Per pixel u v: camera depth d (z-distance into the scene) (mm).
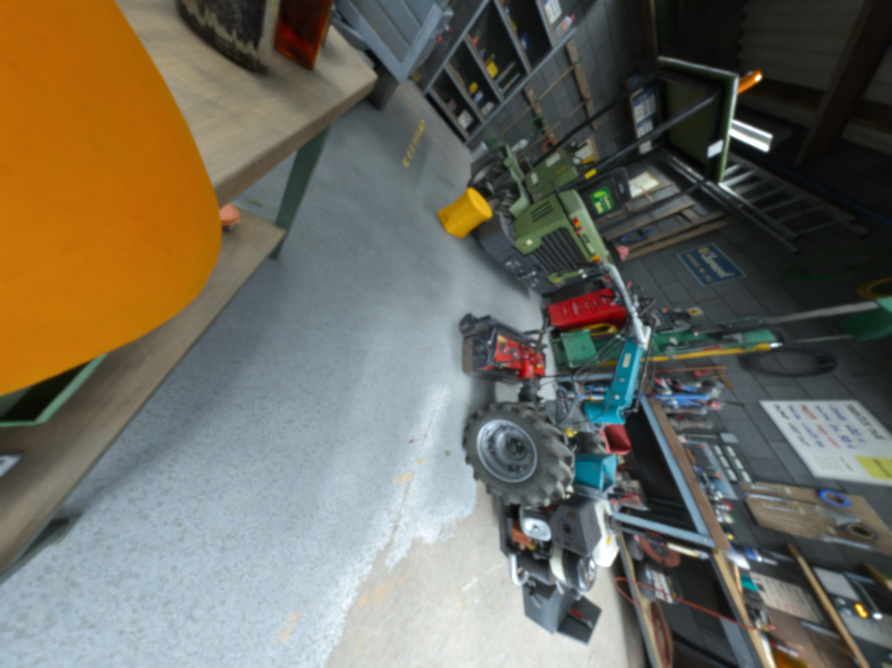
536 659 1033
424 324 1364
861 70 1790
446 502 1013
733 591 1359
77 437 352
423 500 940
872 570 1343
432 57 2996
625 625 1677
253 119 196
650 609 1658
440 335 1432
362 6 1137
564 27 2613
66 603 401
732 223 2665
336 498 735
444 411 1211
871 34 1622
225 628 503
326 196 1198
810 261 2119
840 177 2227
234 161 170
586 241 1987
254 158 184
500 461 1129
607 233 3796
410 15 1160
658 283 2924
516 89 3082
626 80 3153
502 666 910
